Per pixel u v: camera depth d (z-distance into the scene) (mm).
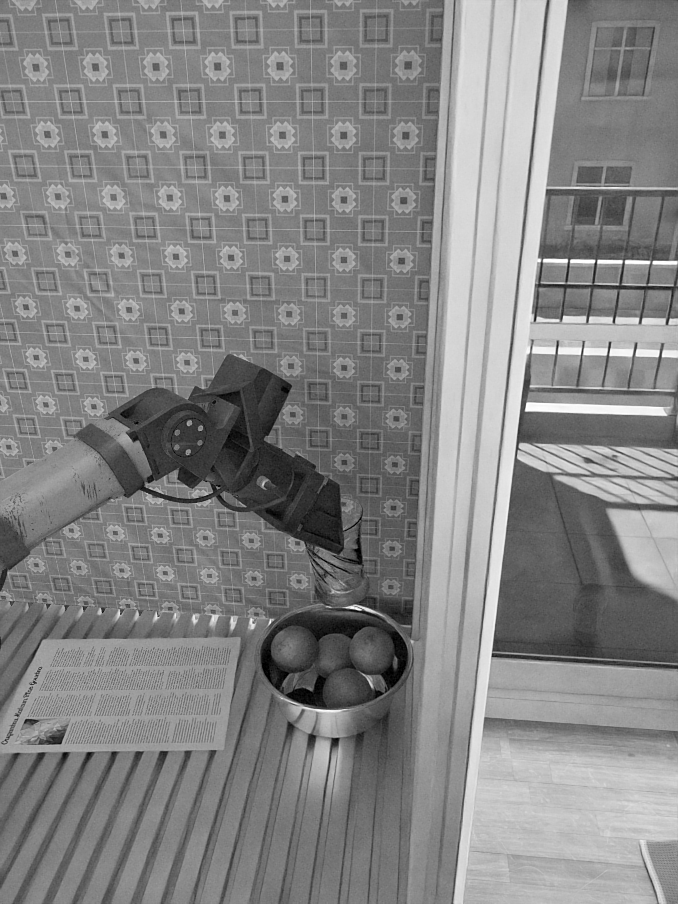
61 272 961
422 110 829
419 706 431
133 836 872
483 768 1857
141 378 1018
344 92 829
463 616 395
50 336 1004
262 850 852
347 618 1096
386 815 880
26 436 1080
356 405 1002
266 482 763
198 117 857
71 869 825
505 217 300
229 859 833
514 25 271
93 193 910
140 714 1017
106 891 804
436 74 812
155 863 830
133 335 990
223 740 977
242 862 830
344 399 1000
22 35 838
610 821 1727
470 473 362
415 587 1093
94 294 969
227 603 1183
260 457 771
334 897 795
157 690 1055
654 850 1653
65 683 1068
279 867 825
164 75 841
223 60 828
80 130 878
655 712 2003
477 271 318
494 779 1829
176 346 991
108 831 878
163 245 930
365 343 961
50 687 1061
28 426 1072
